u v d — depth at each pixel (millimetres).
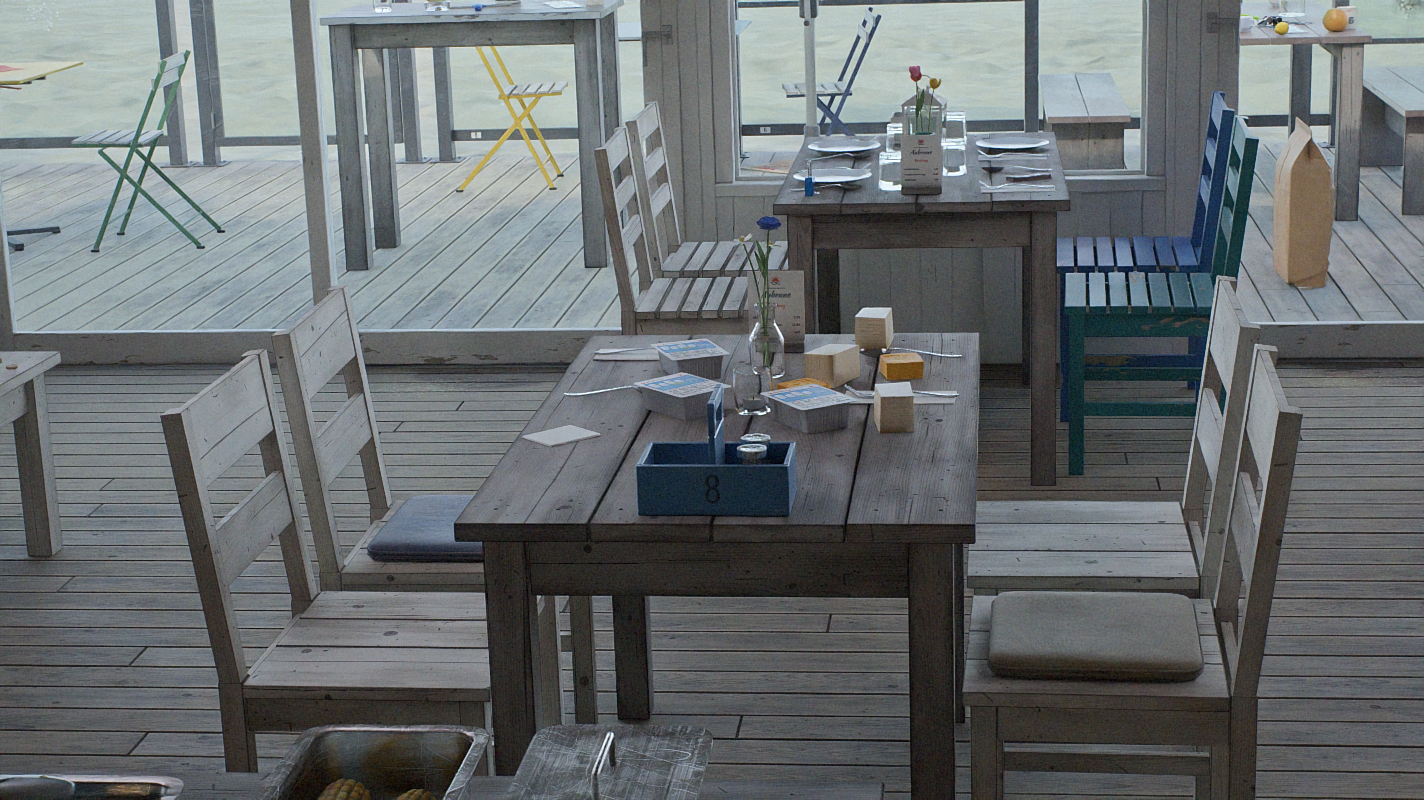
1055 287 5881
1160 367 6403
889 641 4947
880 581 3336
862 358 4229
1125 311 5963
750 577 3357
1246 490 3589
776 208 5875
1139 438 6427
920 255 7267
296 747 2072
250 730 3599
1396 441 6312
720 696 4677
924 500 3360
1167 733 3424
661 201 6788
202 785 2158
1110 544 4082
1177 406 6022
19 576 5575
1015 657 3477
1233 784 3419
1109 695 3404
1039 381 5946
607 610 5200
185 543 5785
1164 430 6499
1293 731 4406
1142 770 3847
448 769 2103
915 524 3254
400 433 6742
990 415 6716
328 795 2014
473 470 6336
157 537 5841
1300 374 7063
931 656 3334
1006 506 4320
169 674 4902
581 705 4512
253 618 5225
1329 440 6349
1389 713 4477
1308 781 4185
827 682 4729
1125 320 5987
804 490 3433
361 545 4298
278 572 5539
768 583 3356
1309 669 4712
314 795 2083
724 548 3350
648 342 4410
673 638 5008
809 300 5958
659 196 6764
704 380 3915
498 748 3448
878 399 3737
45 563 5667
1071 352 6019
